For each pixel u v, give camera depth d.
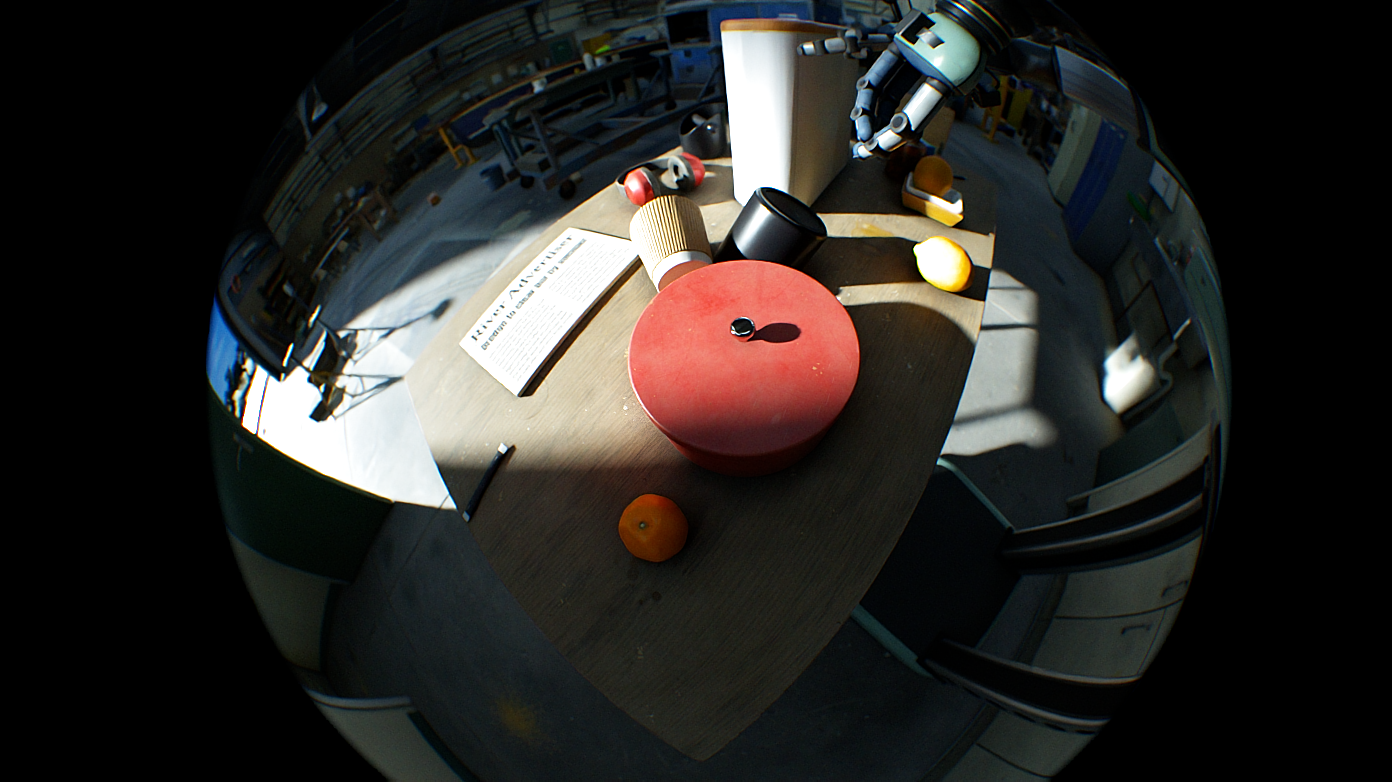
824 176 0.476
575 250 0.478
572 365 0.379
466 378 0.392
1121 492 0.456
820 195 0.498
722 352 0.260
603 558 0.274
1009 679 0.227
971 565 0.585
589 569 0.269
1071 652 0.293
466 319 0.454
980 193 0.524
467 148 3.362
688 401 0.244
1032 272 1.354
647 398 0.249
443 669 0.674
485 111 2.739
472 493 0.311
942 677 0.439
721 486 0.299
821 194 0.500
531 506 0.302
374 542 0.941
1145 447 0.461
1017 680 0.209
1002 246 1.466
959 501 0.668
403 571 0.884
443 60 3.402
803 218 0.346
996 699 0.213
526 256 0.508
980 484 0.902
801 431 0.226
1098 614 0.287
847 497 0.281
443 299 1.700
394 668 0.599
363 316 1.961
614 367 0.371
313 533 0.545
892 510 0.270
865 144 0.204
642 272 0.442
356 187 4.218
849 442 0.305
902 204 0.487
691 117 0.574
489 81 5.804
